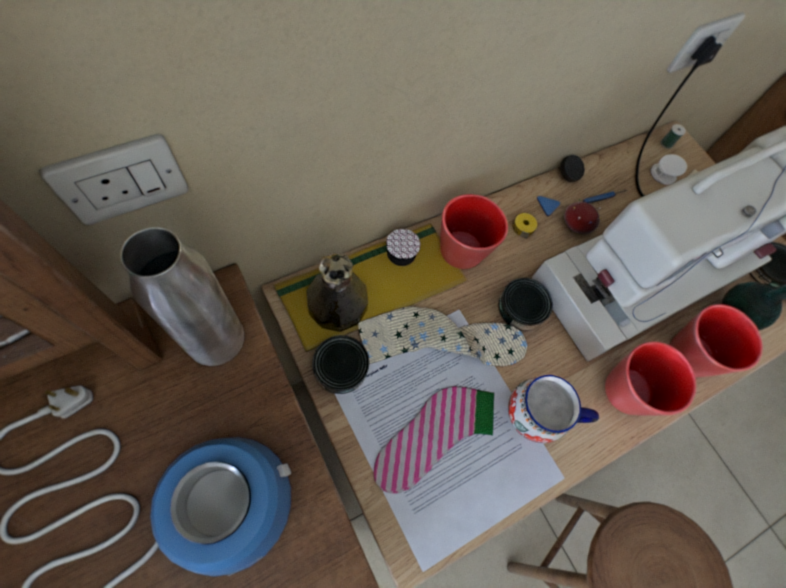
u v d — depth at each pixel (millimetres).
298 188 638
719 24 788
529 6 556
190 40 400
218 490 545
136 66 397
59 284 420
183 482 513
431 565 666
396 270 845
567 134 884
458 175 818
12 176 428
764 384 1658
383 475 703
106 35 366
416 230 882
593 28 650
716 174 608
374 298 819
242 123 501
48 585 531
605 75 770
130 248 451
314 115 540
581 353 819
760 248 783
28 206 462
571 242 910
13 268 379
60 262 424
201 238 630
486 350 798
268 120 514
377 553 1327
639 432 774
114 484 578
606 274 693
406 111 610
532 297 820
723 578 978
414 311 812
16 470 568
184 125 469
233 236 660
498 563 1348
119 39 373
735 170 615
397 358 782
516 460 735
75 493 570
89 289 470
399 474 705
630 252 645
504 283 859
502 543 1370
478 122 710
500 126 749
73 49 363
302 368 759
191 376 639
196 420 617
